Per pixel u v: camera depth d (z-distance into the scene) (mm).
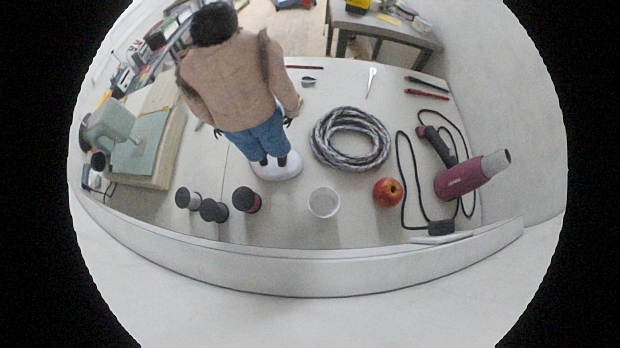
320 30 1759
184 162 429
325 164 445
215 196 408
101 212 154
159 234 175
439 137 424
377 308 127
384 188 367
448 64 554
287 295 161
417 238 250
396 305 126
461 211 420
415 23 530
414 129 490
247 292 162
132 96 516
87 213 133
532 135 203
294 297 164
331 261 175
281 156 351
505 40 184
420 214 416
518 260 92
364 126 482
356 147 462
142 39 757
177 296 99
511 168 306
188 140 450
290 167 415
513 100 260
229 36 109
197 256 166
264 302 142
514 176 292
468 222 410
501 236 181
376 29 543
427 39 543
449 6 376
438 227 228
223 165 432
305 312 127
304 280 167
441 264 173
